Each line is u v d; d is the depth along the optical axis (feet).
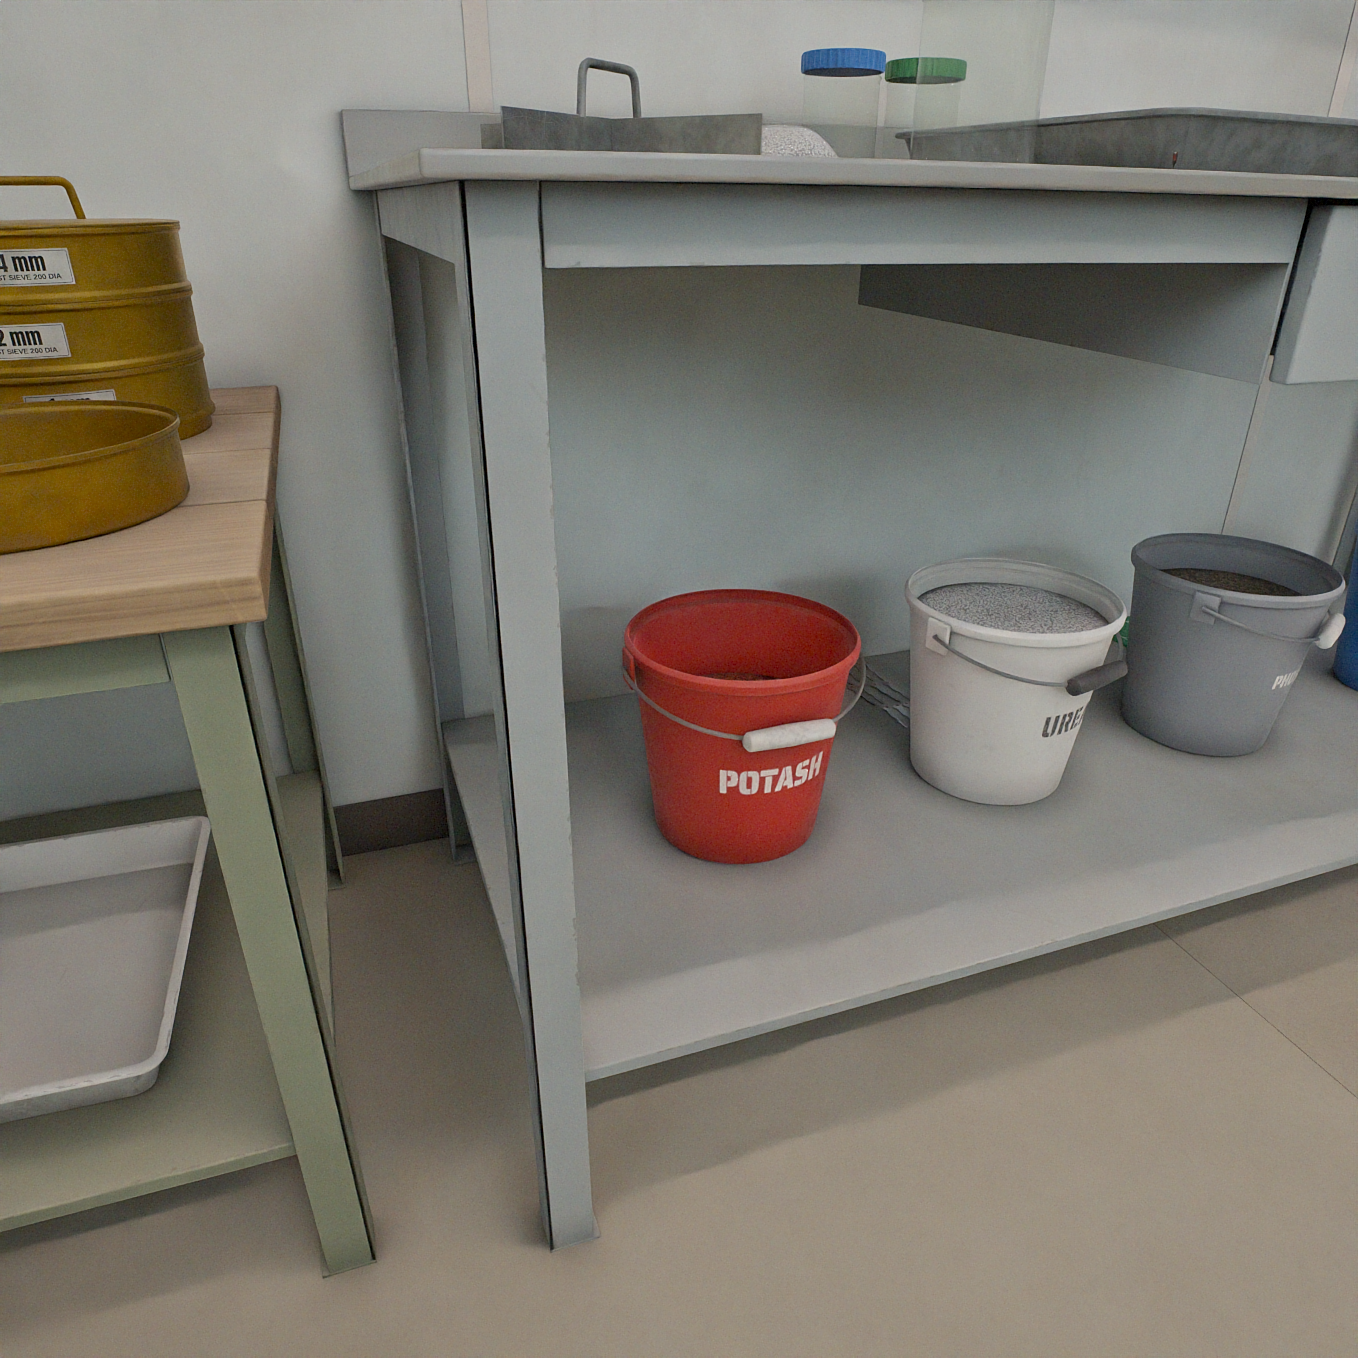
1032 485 4.706
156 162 3.005
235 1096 2.504
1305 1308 2.532
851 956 2.810
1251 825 3.412
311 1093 2.309
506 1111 3.090
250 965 2.100
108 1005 2.774
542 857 2.080
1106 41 3.876
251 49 2.964
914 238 1.782
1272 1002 3.528
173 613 1.662
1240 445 5.058
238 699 1.841
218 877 3.315
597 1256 2.663
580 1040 2.354
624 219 1.598
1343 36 4.230
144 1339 2.443
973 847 3.288
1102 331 2.642
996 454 4.557
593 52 3.285
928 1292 2.578
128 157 2.975
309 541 3.663
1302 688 4.387
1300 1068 3.255
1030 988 3.592
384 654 3.957
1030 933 2.902
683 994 2.671
